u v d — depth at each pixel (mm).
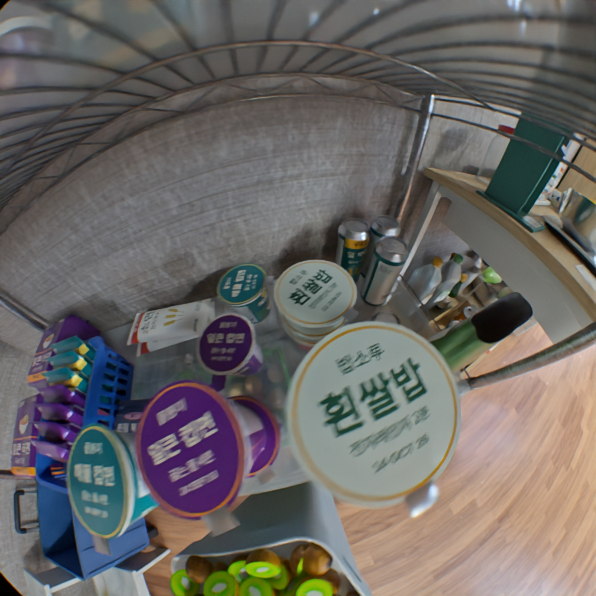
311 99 194
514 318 171
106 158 135
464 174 339
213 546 126
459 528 288
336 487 71
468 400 651
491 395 641
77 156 104
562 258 135
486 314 216
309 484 351
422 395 102
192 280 388
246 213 318
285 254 436
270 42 58
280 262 452
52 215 124
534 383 615
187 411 98
